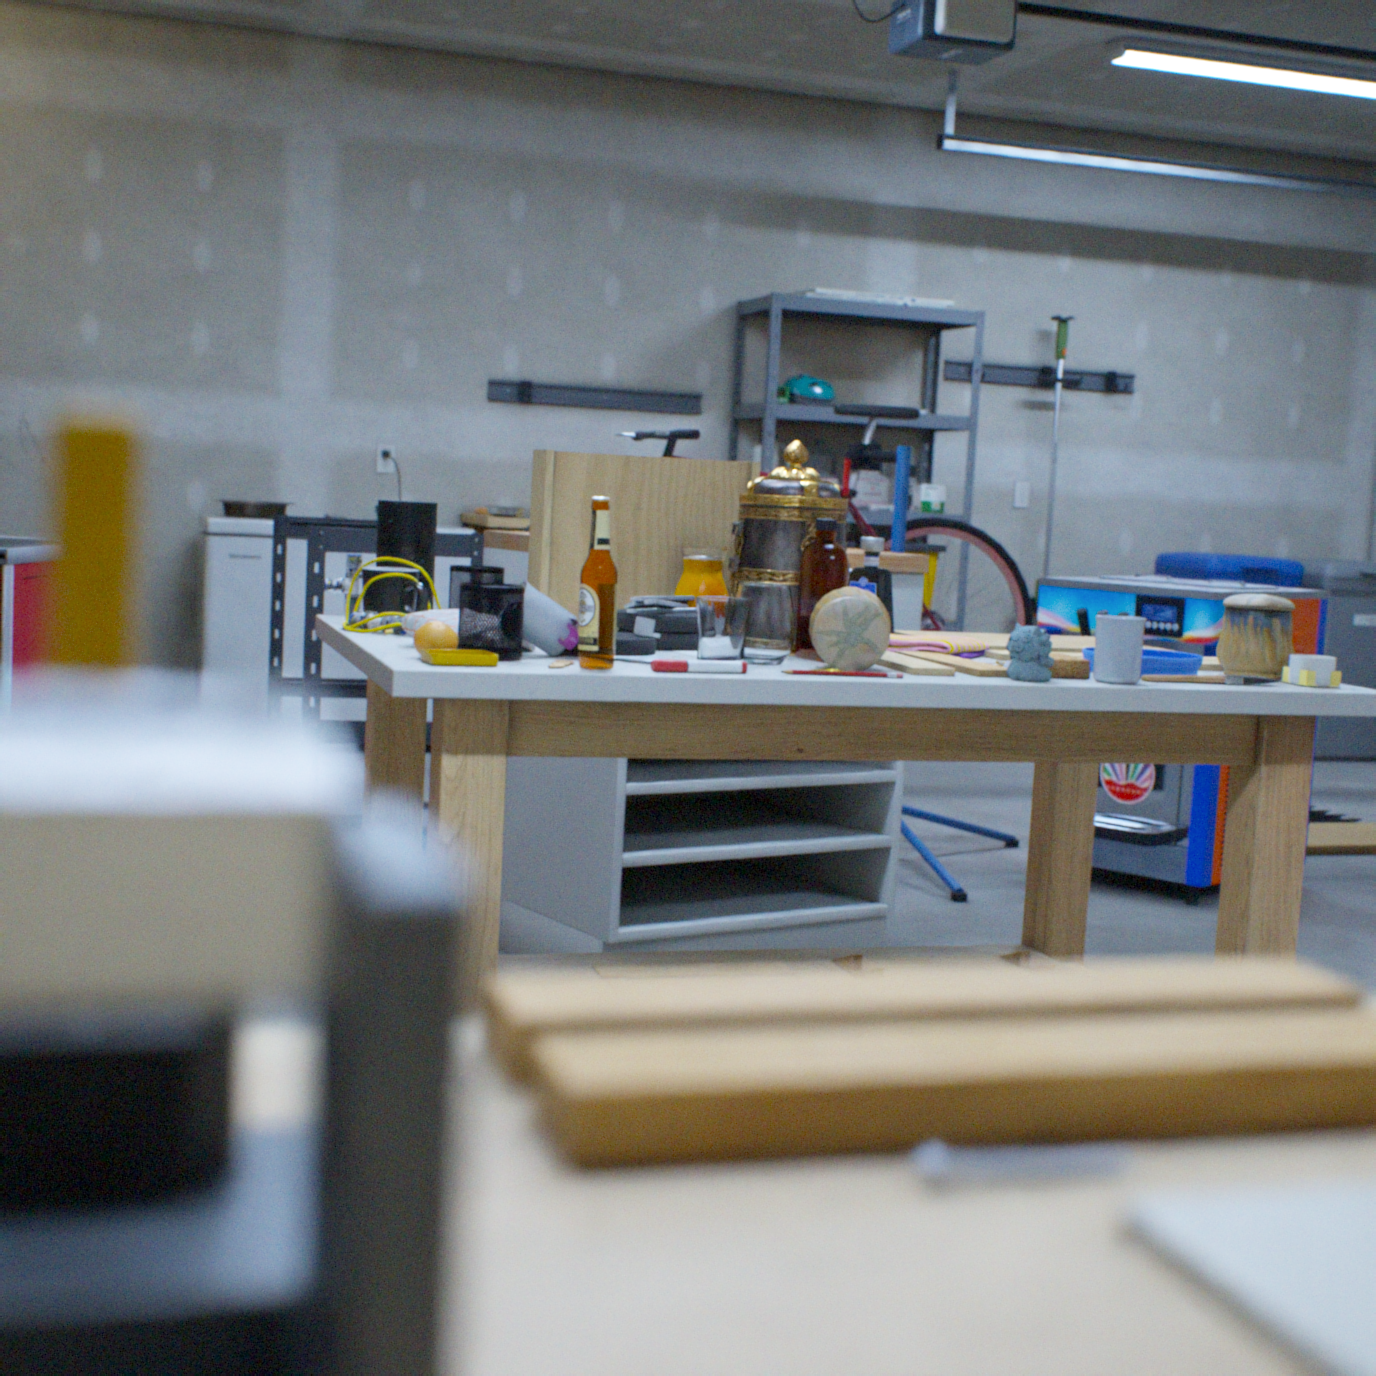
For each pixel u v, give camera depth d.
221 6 7.128
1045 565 8.531
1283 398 8.961
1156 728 2.921
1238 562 8.305
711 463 3.200
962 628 8.083
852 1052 0.455
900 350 8.384
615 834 3.976
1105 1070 0.456
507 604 2.648
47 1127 0.315
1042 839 3.633
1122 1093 0.458
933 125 8.313
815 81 7.862
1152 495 8.819
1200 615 5.123
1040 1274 0.378
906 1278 0.373
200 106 7.438
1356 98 7.632
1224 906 3.050
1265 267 8.858
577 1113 0.419
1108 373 8.660
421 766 3.240
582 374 7.989
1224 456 8.905
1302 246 8.901
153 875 0.240
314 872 0.245
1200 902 5.339
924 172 8.325
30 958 0.239
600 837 4.019
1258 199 8.808
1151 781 5.327
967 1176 0.423
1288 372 8.954
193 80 7.420
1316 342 8.979
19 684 4.083
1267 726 2.955
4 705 0.254
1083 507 8.724
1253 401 8.917
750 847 4.176
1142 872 5.339
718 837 4.274
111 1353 0.276
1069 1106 0.454
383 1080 0.230
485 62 7.733
